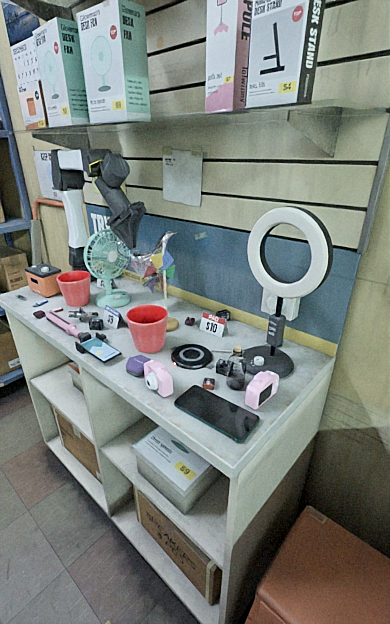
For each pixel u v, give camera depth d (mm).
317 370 760
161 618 1034
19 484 1455
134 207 882
